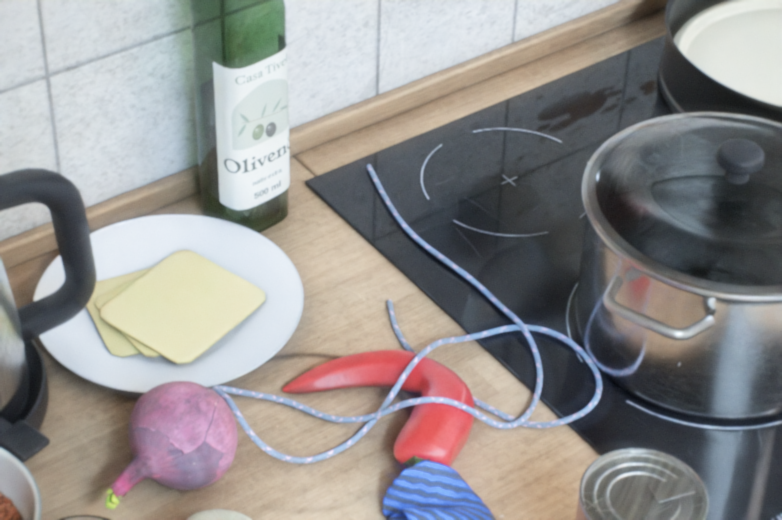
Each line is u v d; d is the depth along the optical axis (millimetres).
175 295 1300
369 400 1241
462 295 1324
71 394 1238
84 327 1280
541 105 1520
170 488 1172
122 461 1190
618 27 1629
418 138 1478
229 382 1252
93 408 1228
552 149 1471
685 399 1217
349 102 1484
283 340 1261
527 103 1522
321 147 1472
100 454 1194
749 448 1208
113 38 1295
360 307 1317
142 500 1163
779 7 1622
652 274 1160
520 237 1380
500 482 1184
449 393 1199
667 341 1192
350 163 1449
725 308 1158
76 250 1171
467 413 1193
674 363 1201
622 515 1021
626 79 1555
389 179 1433
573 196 1422
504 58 1553
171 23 1320
